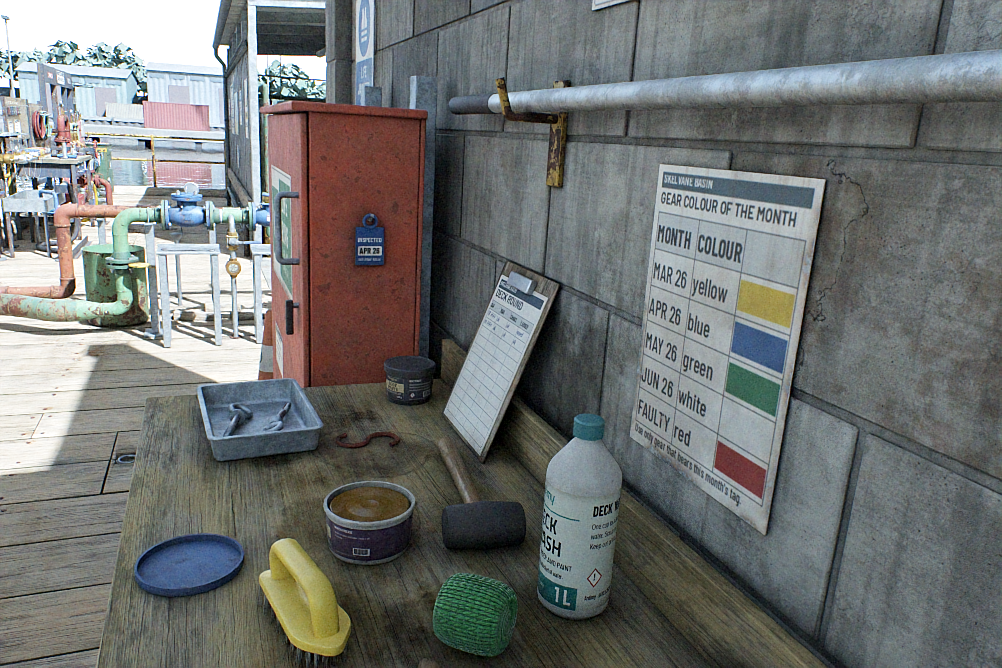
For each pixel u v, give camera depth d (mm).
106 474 3002
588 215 1098
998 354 537
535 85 1251
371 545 912
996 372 539
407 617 827
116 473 2980
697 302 856
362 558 917
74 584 2264
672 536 855
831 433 685
